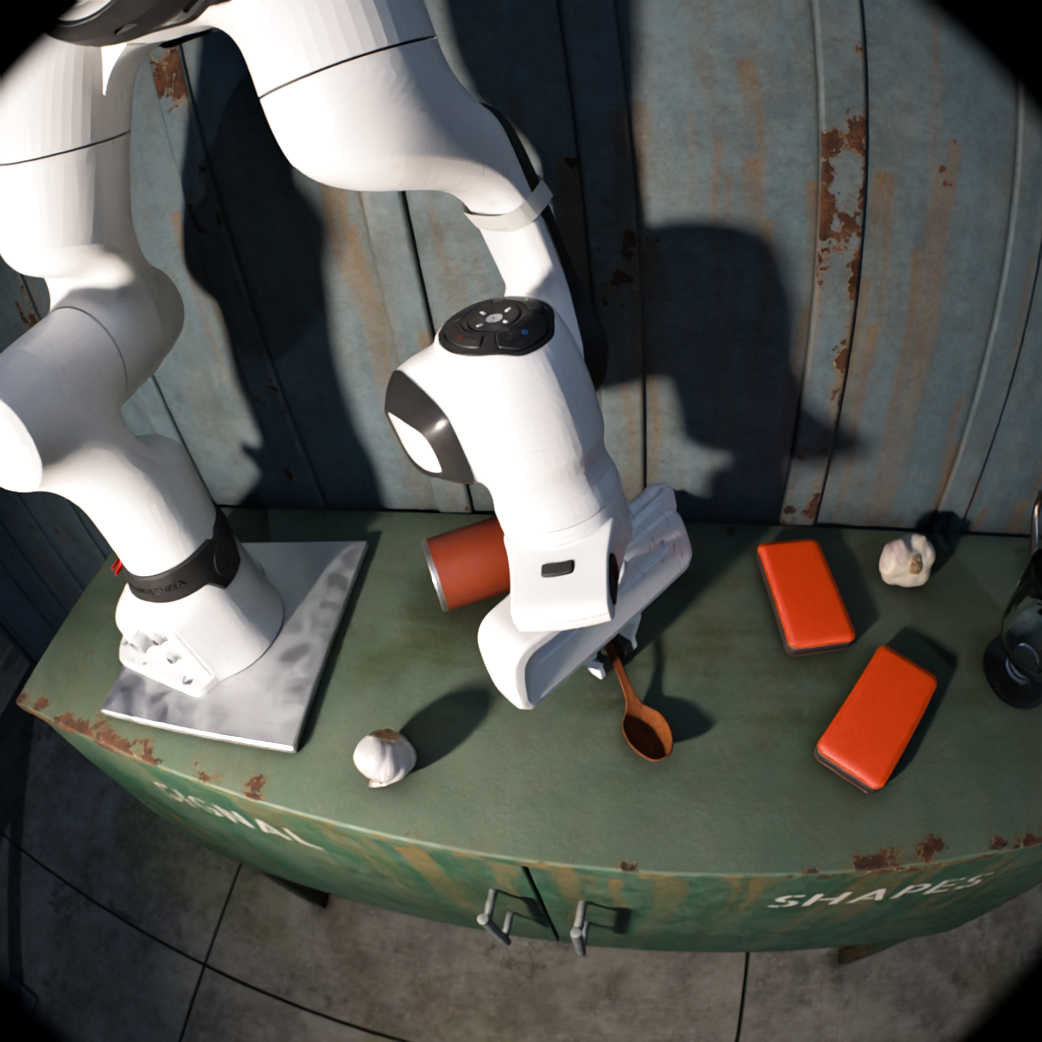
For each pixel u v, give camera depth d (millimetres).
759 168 399
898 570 518
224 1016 1032
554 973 1112
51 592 1217
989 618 490
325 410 667
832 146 360
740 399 555
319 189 482
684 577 604
